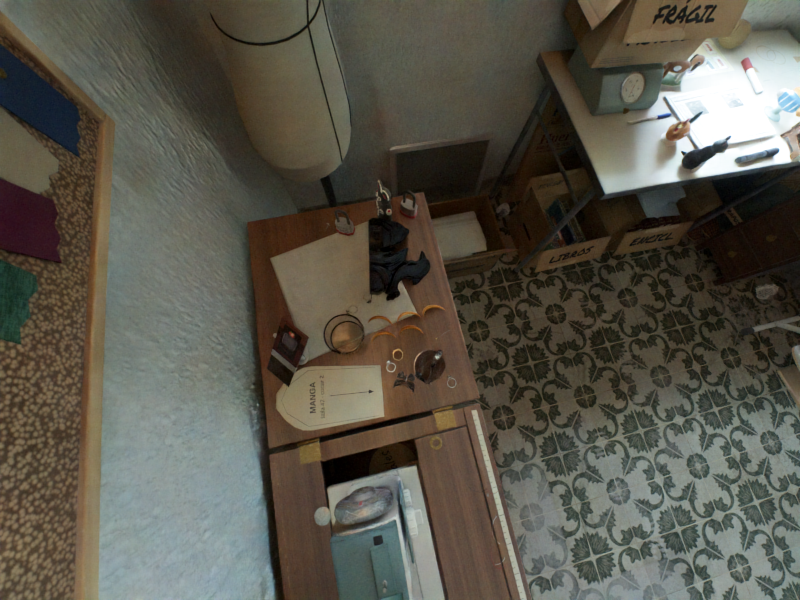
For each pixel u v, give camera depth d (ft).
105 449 0.974
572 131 3.015
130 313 1.190
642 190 2.867
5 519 0.668
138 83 1.514
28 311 0.797
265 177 3.505
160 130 1.629
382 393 2.138
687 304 5.147
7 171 0.809
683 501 4.298
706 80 3.250
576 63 3.040
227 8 1.454
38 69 0.958
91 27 1.264
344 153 2.591
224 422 1.686
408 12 2.693
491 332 4.849
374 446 2.041
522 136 4.112
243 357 2.074
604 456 4.418
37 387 0.789
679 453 4.477
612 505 4.244
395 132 3.955
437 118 3.889
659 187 2.886
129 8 1.551
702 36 2.404
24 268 0.814
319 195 4.810
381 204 2.288
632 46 2.556
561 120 4.235
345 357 2.196
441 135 4.180
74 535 0.801
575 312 5.010
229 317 1.991
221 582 1.383
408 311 2.292
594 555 4.065
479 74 3.427
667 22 2.293
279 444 2.019
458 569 1.870
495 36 3.060
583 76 2.990
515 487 4.252
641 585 3.991
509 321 4.913
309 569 1.834
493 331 4.855
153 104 1.609
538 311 4.984
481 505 1.974
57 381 0.841
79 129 1.076
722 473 4.426
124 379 1.101
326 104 2.088
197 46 2.317
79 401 0.891
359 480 1.984
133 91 1.464
